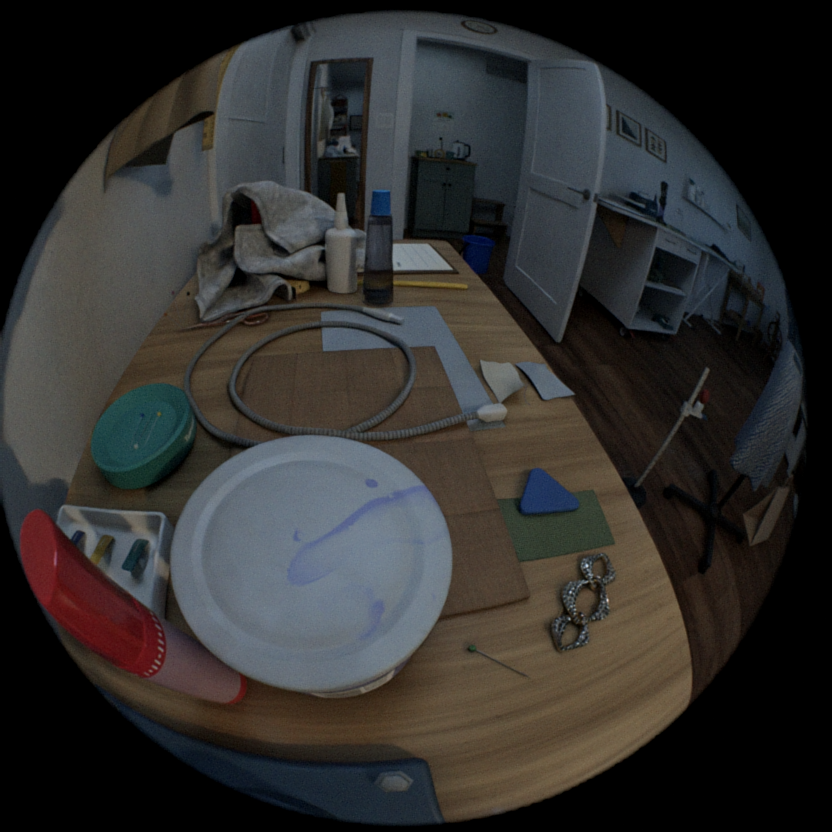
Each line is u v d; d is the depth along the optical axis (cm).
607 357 201.8
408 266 49.9
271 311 39.4
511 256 248.5
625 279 207.7
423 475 23.3
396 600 10.1
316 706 12.9
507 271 259.0
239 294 42.0
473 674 14.6
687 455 143.4
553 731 11.5
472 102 272.4
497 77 243.5
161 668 6.9
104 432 22.0
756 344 306.0
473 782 9.5
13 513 10.4
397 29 109.4
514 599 17.3
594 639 15.5
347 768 9.4
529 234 218.8
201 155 46.4
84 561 5.4
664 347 225.0
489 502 21.9
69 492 19.2
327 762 10.0
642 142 172.6
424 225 340.0
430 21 99.0
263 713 12.1
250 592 9.7
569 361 193.5
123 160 20.2
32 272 12.1
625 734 9.6
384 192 32.4
